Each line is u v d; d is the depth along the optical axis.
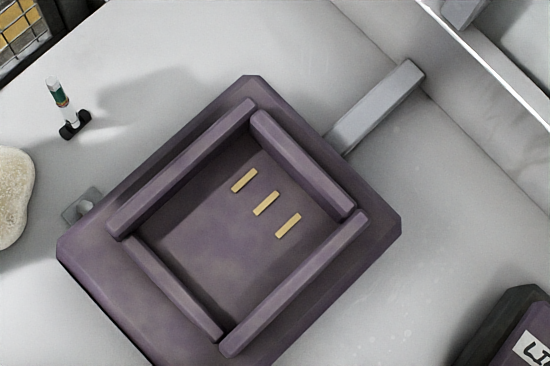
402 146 0.538
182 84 0.533
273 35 0.548
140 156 0.517
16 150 0.499
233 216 0.463
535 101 0.458
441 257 0.521
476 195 0.535
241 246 0.459
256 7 0.552
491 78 0.464
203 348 0.443
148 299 0.446
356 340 0.502
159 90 0.530
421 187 0.532
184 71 0.535
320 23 0.554
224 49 0.542
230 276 0.454
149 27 0.540
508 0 0.449
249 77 0.488
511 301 0.484
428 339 0.507
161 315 0.445
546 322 0.460
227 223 0.462
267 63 0.543
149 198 0.432
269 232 0.463
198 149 0.442
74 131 0.512
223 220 0.462
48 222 0.501
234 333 0.420
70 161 0.512
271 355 0.449
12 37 1.470
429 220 0.527
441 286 0.517
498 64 0.461
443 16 0.465
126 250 0.442
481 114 0.506
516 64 0.491
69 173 0.510
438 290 0.516
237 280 0.454
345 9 0.549
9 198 0.491
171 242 0.456
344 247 0.439
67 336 0.484
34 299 0.488
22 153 0.499
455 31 0.463
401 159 0.535
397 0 0.484
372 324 0.506
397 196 0.529
